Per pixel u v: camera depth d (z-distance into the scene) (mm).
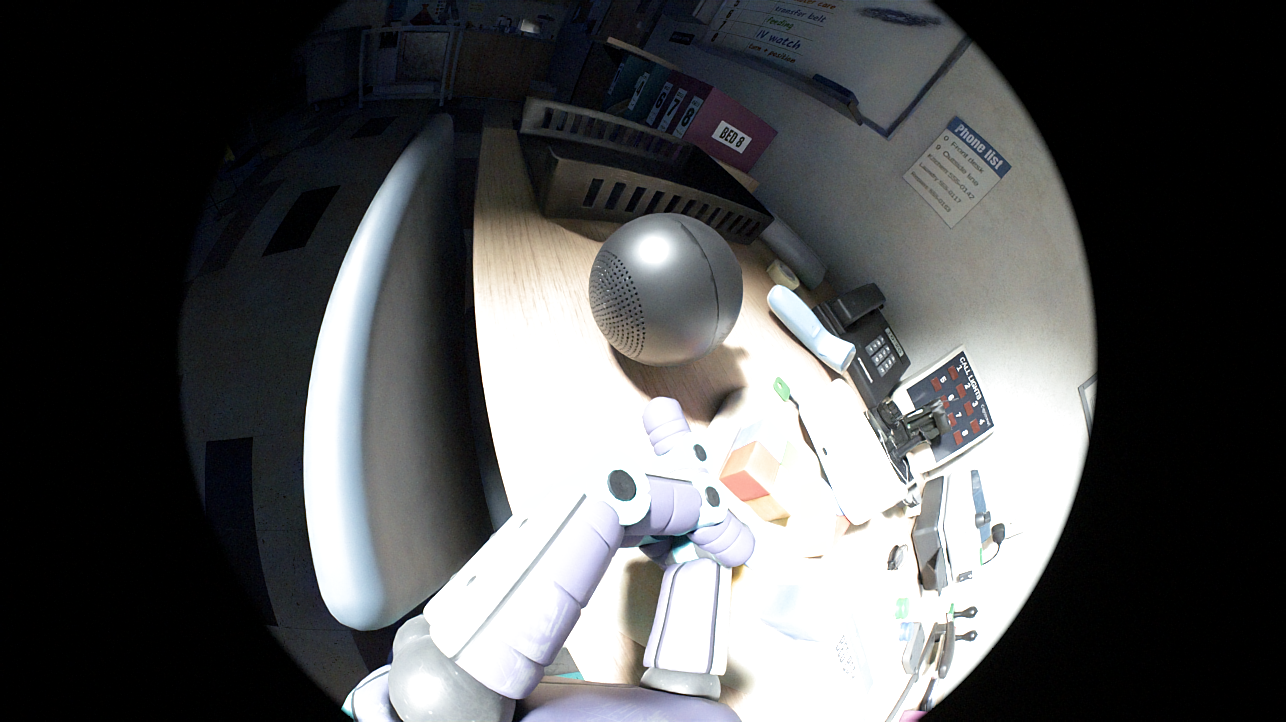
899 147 336
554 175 199
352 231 826
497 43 1699
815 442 200
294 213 669
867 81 316
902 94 265
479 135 1683
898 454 244
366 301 78
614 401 173
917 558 219
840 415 191
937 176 287
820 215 555
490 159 262
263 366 422
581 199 233
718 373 226
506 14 1597
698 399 202
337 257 742
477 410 382
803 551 151
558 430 148
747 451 158
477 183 229
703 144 544
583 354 181
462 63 1734
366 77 1337
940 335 361
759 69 521
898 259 418
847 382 339
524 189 252
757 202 386
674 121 533
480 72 1940
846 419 185
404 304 113
